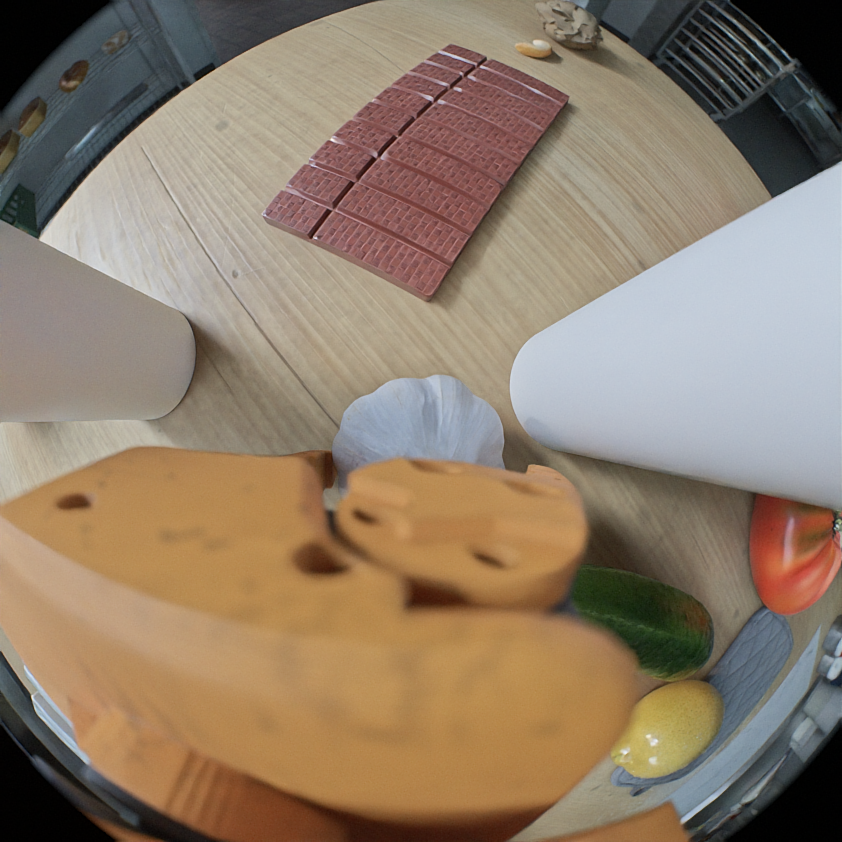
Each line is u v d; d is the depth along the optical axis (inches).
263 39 37.58
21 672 3.85
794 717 7.35
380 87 4.86
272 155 4.74
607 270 5.16
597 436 3.02
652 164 5.29
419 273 4.66
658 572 5.29
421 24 4.90
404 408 3.44
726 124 46.27
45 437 4.40
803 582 3.37
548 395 3.71
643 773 3.35
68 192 31.98
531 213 5.06
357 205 4.59
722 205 5.47
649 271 2.20
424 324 4.95
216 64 34.09
